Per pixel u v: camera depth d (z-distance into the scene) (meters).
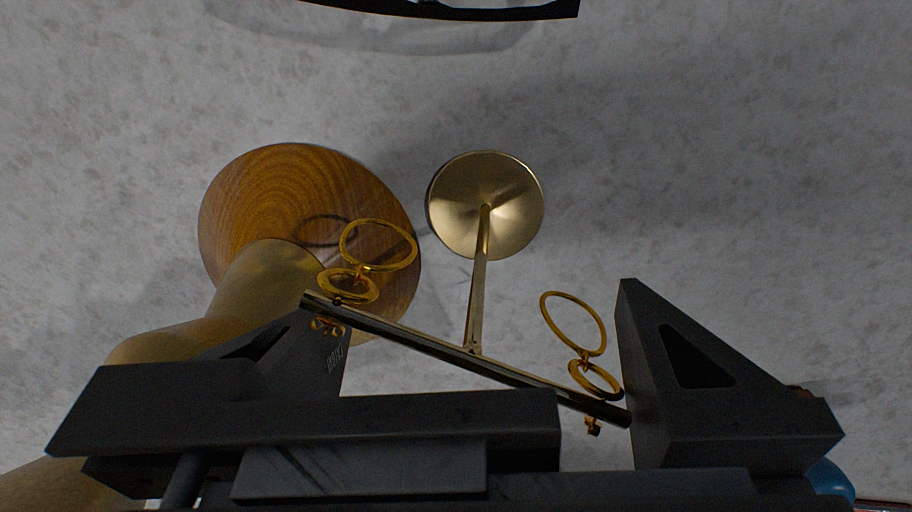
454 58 0.208
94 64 0.221
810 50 0.197
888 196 0.219
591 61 0.205
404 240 0.239
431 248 0.247
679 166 0.221
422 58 0.209
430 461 0.073
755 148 0.215
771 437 0.091
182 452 0.080
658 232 0.234
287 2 0.204
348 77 0.215
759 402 0.096
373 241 0.228
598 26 0.199
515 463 0.081
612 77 0.207
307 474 0.073
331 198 0.221
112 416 0.082
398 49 0.209
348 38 0.208
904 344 0.250
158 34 0.213
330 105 0.221
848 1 0.189
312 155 0.226
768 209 0.226
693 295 0.247
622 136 0.217
